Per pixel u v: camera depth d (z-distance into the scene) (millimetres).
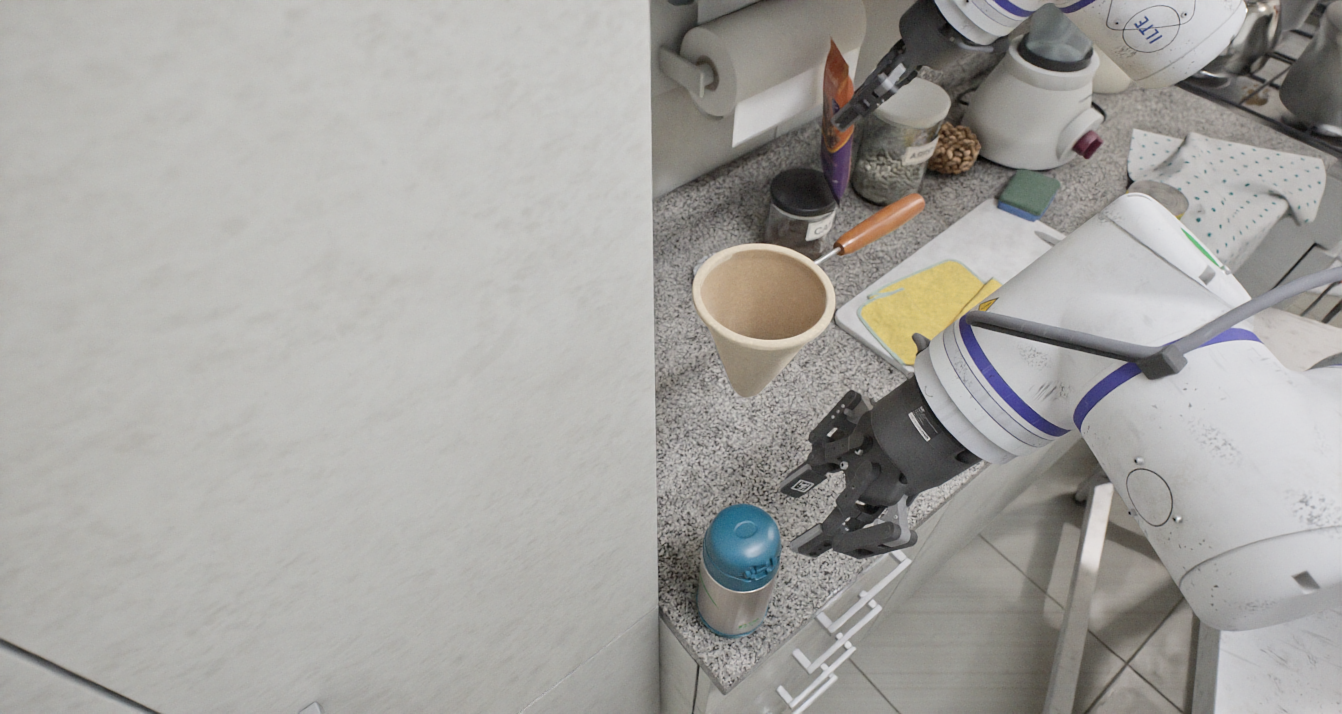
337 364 286
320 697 438
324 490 327
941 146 1187
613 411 444
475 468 390
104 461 249
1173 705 1517
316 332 271
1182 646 1590
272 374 270
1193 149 1165
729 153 1107
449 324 311
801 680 1254
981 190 1182
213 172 213
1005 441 470
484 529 435
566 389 397
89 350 222
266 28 198
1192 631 1610
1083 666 1564
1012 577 1686
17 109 176
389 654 458
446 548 422
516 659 596
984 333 466
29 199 188
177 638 327
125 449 251
